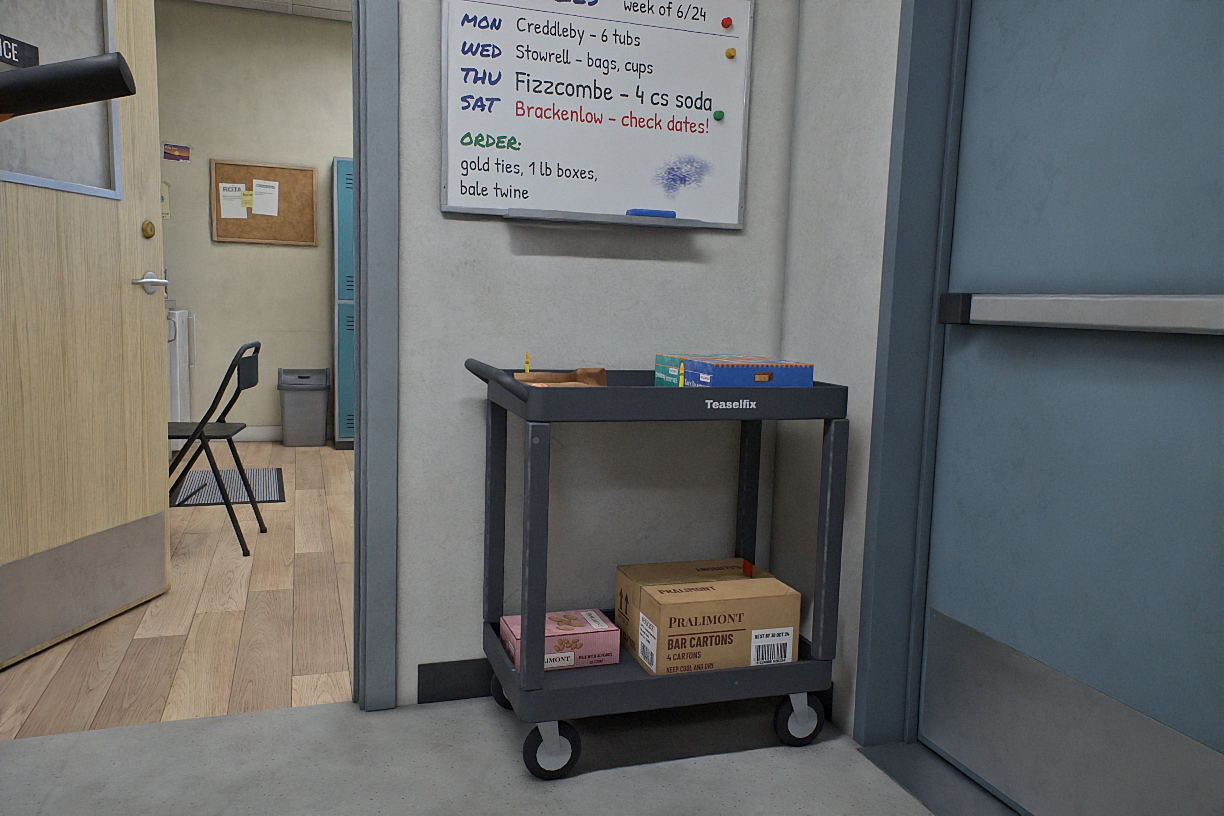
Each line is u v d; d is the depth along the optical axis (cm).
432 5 211.5
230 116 588.6
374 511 219.3
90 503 269.6
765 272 245.4
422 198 215.7
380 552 220.9
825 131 227.9
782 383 203.0
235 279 600.4
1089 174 169.7
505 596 233.5
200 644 264.4
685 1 228.4
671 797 190.4
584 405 183.6
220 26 581.3
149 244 288.9
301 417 596.1
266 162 598.1
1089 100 169.9
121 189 275.8
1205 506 148.9
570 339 230.8
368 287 212.9
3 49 233.4
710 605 205.6
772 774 201.0
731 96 235.0
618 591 228.7
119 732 212.1
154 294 292.2
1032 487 182.8
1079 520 172.1
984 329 195.0
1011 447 188.0
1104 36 166.9
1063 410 175.4
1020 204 185.5
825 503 204.7
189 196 586.7
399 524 223.0
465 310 221.9
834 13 224.1
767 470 252.6
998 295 187.0
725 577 222.2
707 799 190.1
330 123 607.1
